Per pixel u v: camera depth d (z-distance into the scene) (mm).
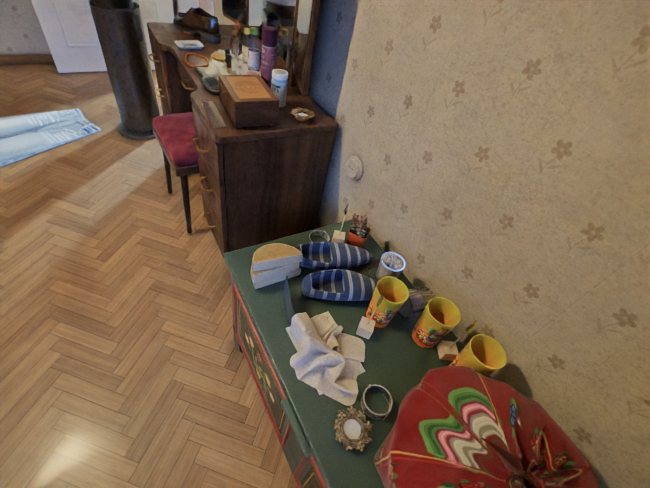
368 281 905
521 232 707
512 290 759
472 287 856
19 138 1956
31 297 1299
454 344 826
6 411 1032
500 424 600
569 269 643
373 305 826
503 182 713
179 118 1506
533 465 515
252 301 862
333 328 814
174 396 1136
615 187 549
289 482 1020
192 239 1635
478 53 690
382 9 882
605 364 630
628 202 539
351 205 1250
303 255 989
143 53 1889
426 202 919
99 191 1764
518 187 688
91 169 1875
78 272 1408
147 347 1236
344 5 1006
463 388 646
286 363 762
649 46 475
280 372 746
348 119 1132
